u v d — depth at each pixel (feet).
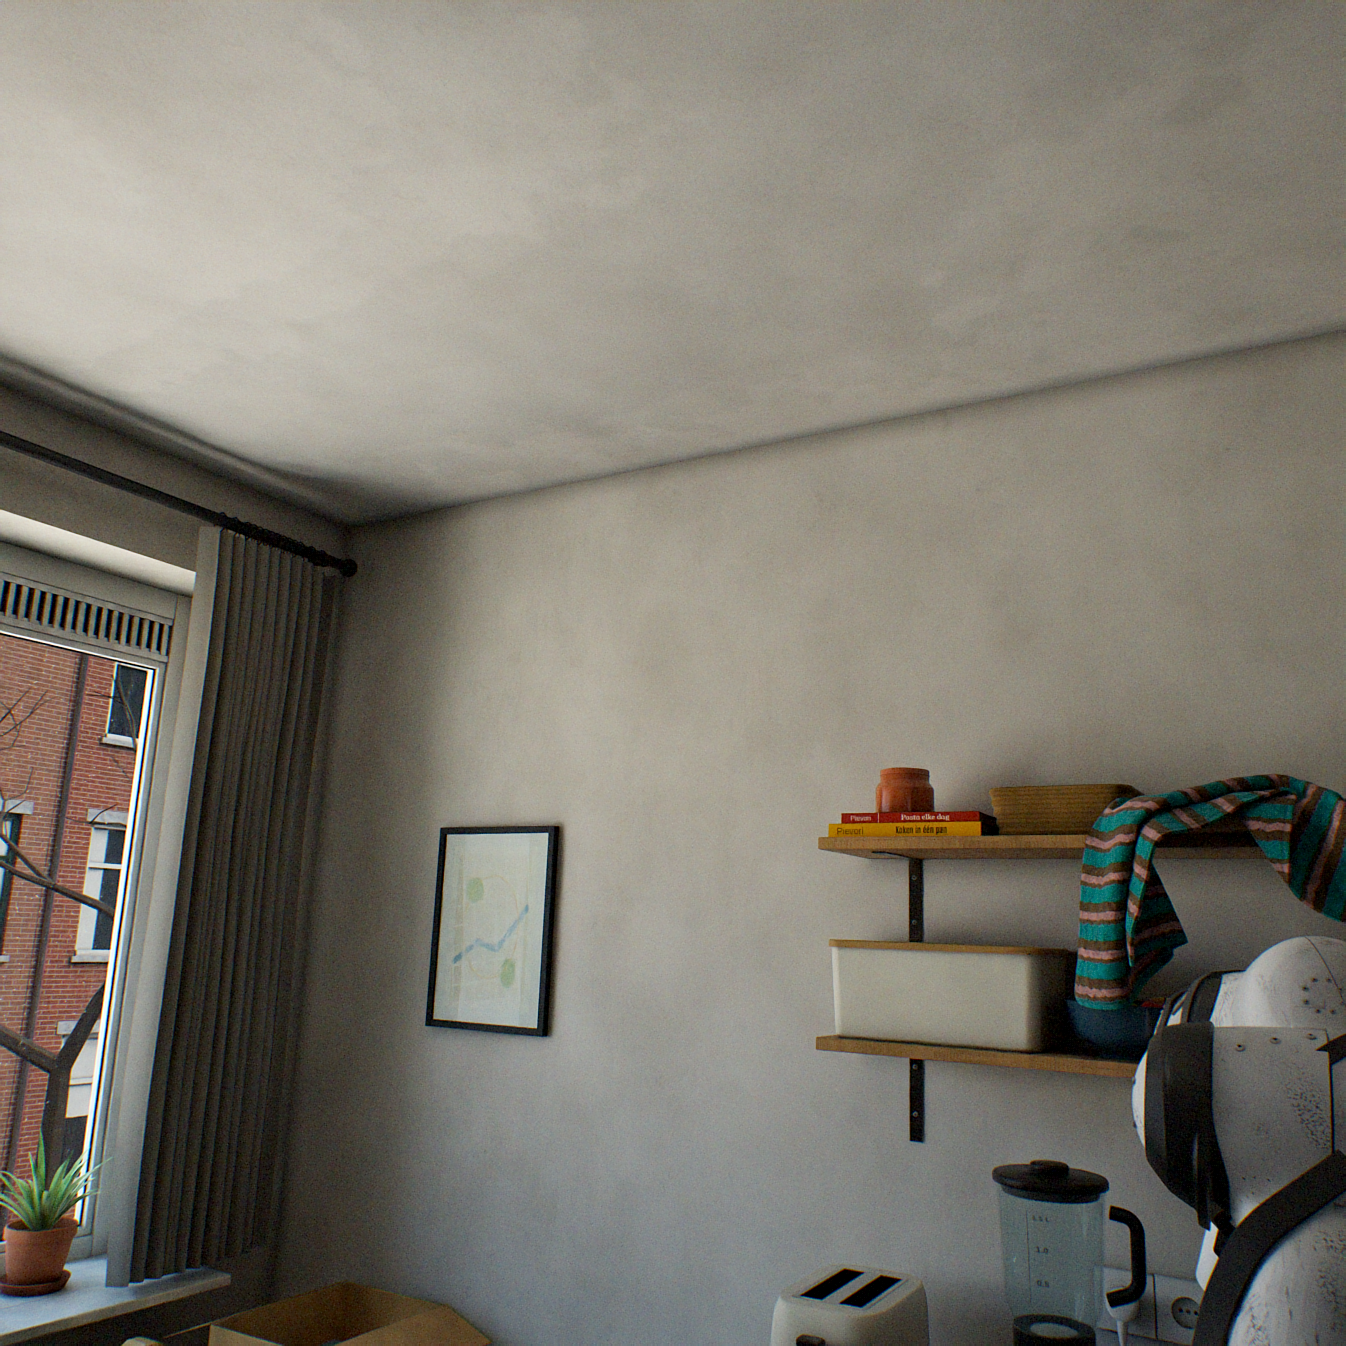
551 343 6.143
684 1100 6.699
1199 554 5.855
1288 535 5.663
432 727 8.262
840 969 5.756
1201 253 5.138
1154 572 5.949
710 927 6.834
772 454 7.264
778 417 6.911
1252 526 5.754
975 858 6.092
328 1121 8.029
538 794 7.667
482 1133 7.363
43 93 4.412
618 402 6.796
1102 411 6.253
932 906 6.191
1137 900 4.720
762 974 6.608
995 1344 5.614
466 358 6.340
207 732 7.550
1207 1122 2.300
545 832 7.508
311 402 6.950
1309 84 4.122
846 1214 6.100
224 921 7.513
